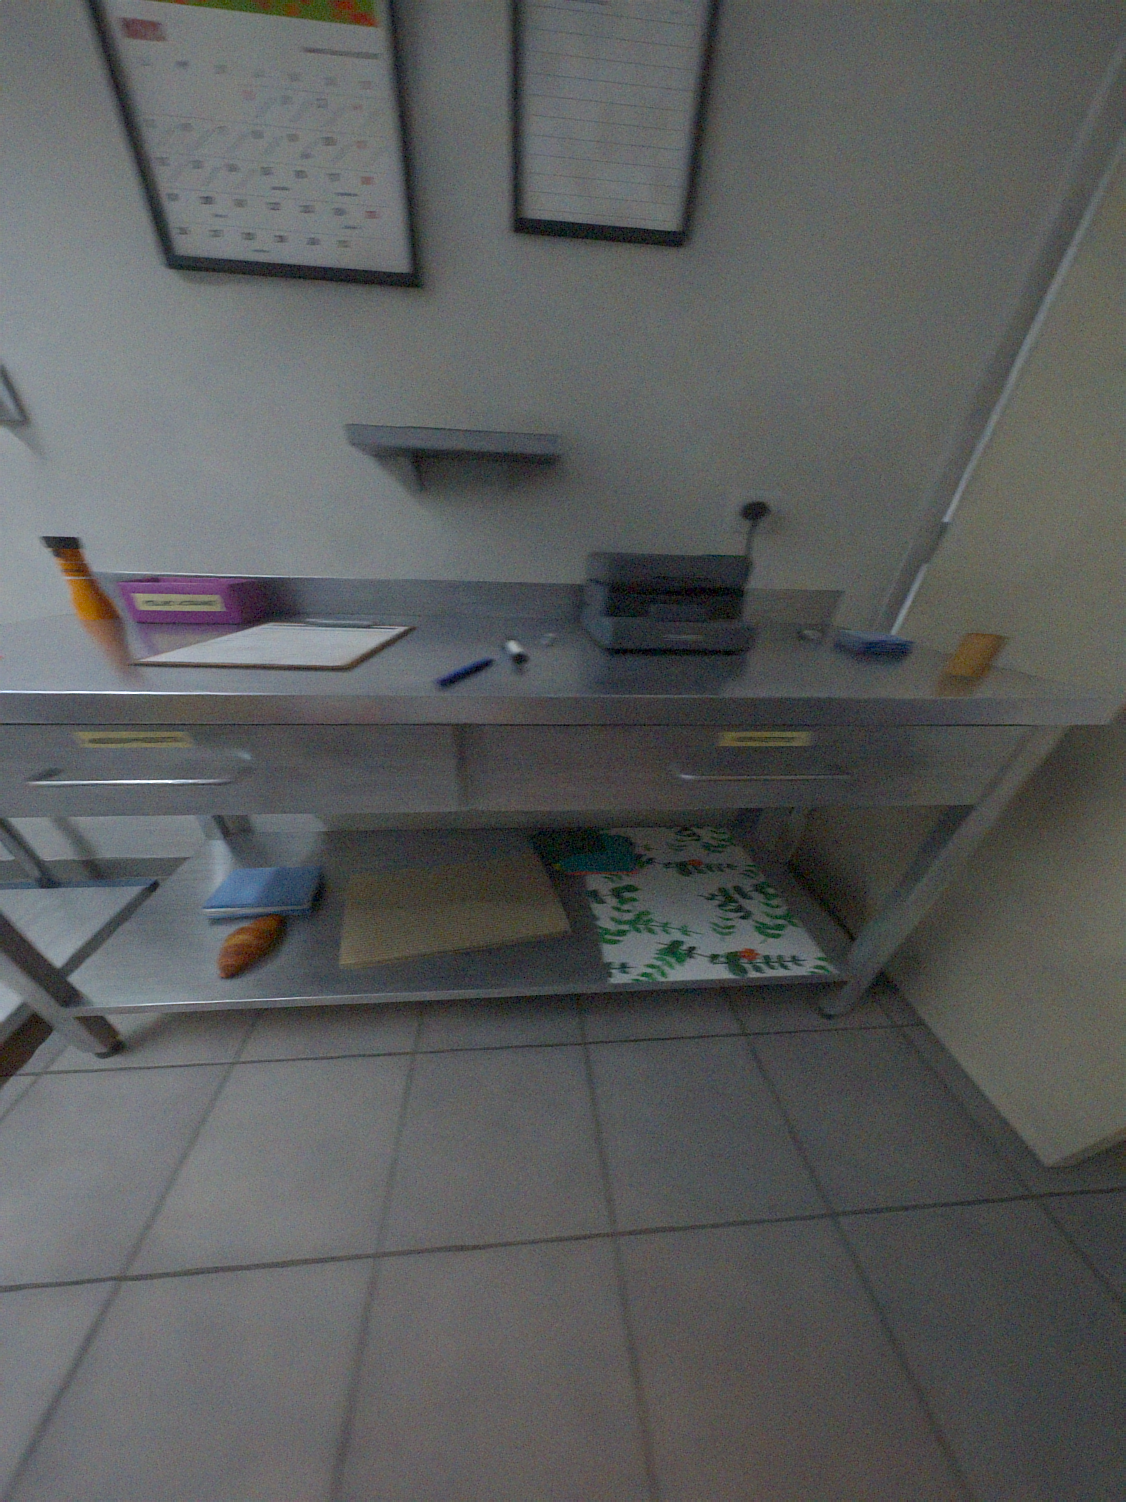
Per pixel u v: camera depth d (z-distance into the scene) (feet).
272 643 2.148
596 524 2.975
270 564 2.975
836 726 1.798
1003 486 2.742
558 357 2.500
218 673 1.714
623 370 2.549
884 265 2.384
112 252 2.176
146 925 3.100
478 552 3.020
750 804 1.998
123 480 2.672
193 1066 2.848
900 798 2.040
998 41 2.010
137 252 2.181
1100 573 2.273
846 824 4.053
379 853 3.884
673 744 1.792
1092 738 2.298
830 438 2.798
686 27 1.919
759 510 2.861
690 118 2.055
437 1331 1.923
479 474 2.777
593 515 2.945
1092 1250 2.209
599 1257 2.137
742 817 4.320
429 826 4.324
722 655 2.274
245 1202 2.276
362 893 3.361
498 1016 3.208
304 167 2.057
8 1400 1.740
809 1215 2.295
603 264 2.311
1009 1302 2.046
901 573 3.248
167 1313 1.945
